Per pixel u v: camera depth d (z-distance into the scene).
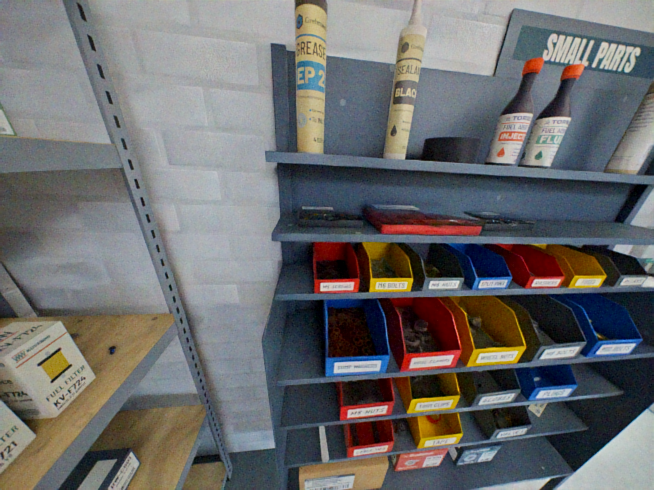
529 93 0.411
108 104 0.360
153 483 0.560
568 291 0.556
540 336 0.603
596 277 0.549
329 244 0.599
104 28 0.382
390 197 0.566
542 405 0.822
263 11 0.396
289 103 0.453
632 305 0.661
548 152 0.450
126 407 0.801
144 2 0.374
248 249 0.591
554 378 0.682
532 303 0.670
